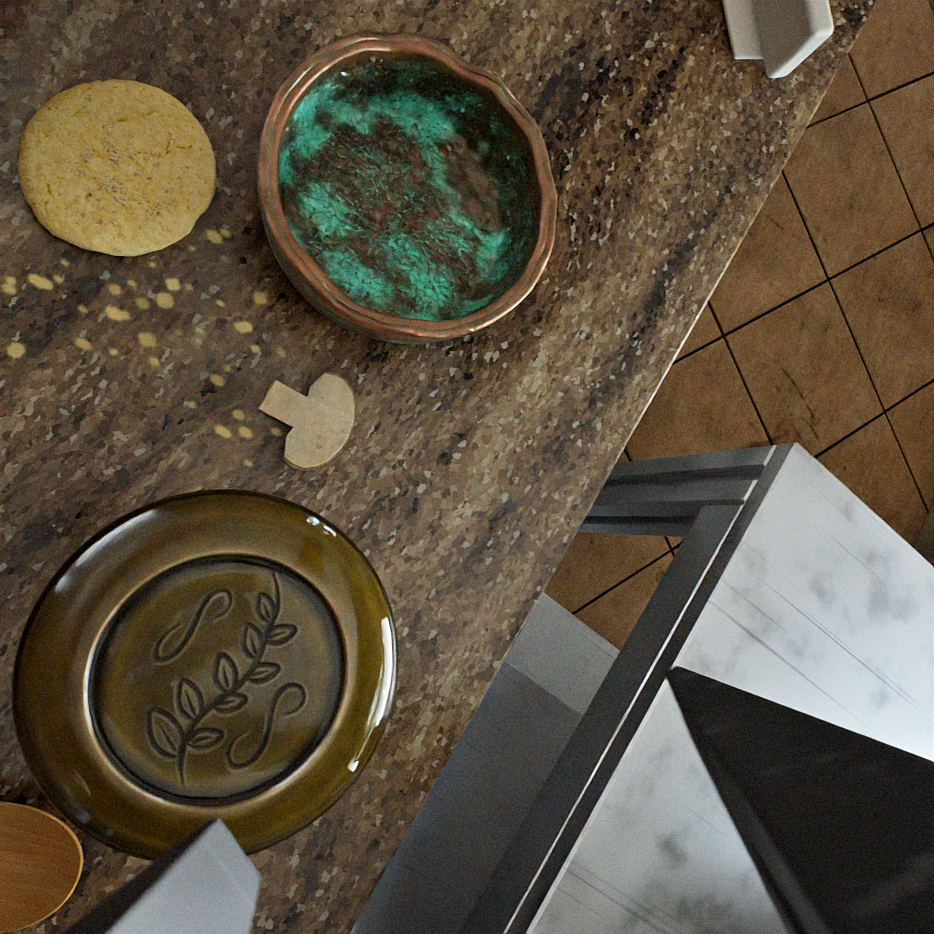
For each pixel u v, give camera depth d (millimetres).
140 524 246
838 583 425
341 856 338
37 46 320
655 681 389
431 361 370
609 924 363
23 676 232
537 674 1168
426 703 357
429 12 382
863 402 1634
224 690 247
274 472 340
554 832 381
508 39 397
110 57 329
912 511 1660
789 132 458
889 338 1673
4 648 300
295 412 340
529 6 402
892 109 1727
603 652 1209
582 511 392
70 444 313
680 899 377
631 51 423
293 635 256
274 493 340
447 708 360
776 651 407
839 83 1677
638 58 424
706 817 385
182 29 340
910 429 1675
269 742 251
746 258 1554
